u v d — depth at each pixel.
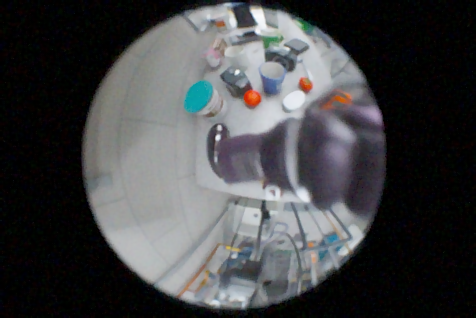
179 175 0.327
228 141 0.110
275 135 0.057
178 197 0.317
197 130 0.388
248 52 0.269
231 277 0.129
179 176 0.327
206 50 0.220
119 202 0.099
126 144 0.133
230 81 0.229
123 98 0.092
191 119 0.362
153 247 0.149
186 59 0.230
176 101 0.268
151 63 0.116
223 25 0.217
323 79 0.181
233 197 1.020
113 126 0.088
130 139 0.143
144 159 0.190
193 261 0.320
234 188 0.353
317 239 0.881
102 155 0.067
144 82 0.131
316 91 0.209
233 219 1.095
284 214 1.124
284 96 0.259
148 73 0.127
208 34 0.247
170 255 0.200
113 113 0.079
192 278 0.244
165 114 0.239
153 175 0.220
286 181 0.054
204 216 0.489
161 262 0.141
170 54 0.155
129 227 0.102
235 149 0.105
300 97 0.217
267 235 0.982
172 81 0.222
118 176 0.110
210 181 0.387
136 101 0.133
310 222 0.967
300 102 0.222
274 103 0.275
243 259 1.006
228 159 0.110
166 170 0.269
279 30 0.165
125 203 0.116
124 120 0.115
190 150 0.380
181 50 0.183
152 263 0.103
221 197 0.714
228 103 0.330
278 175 0.054
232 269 0.167
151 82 0.152
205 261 0.405
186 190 0.363
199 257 0.383
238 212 1.157
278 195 0.161
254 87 0.290
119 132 0.108
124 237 0.070
